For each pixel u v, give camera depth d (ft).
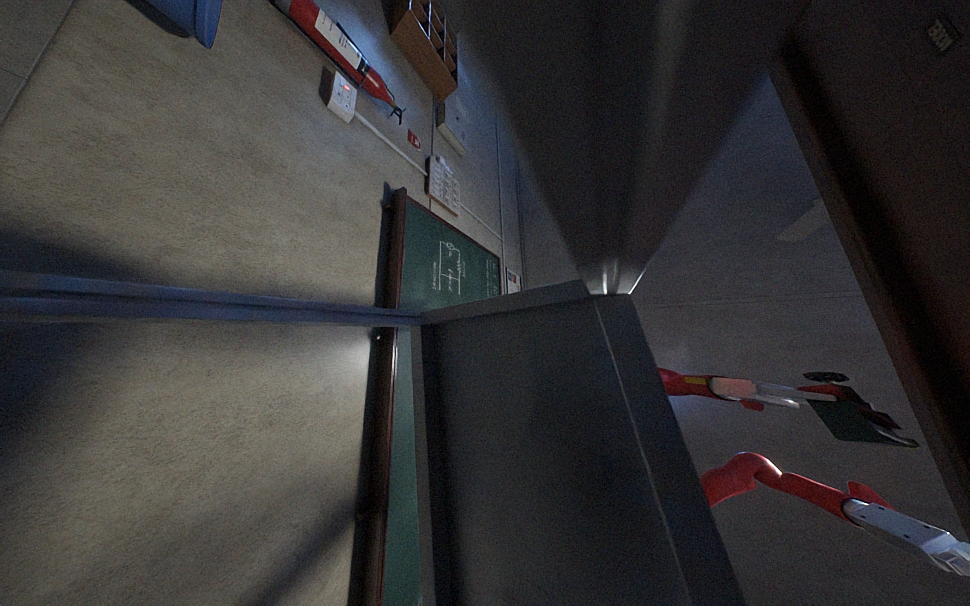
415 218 3.872
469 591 1.006
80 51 1.437
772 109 5.584
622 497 0.735
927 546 1.205
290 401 2.124
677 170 0.167
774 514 4.600
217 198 1.882
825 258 4.735
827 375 1.083
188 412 1.614
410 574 2.894
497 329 1.147
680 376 1.842
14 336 1.172
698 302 5.817
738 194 5.706
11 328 1.169
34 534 1.153
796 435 4.595
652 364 0.655
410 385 3.299
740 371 5.197
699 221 6.085
